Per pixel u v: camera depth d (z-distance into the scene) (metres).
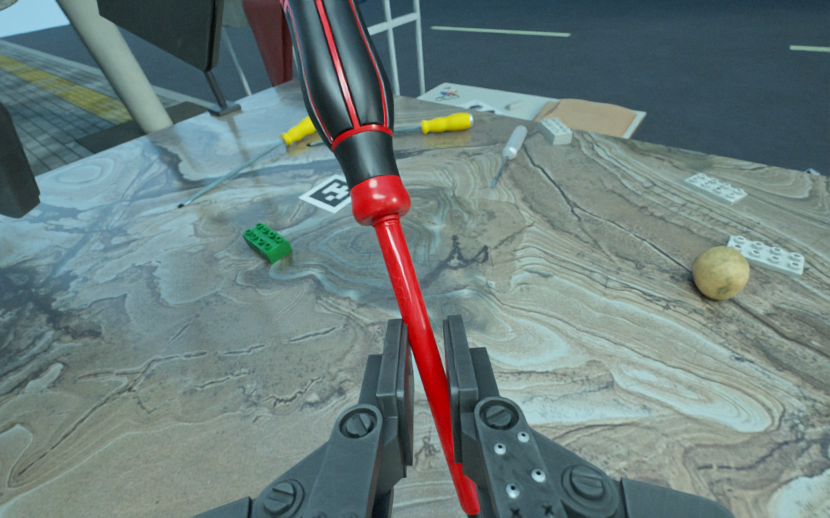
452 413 0.093
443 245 0.436
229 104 0.870
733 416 0.265
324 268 0.424
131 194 0.600
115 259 0.472
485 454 0.074
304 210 0.519
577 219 0.450
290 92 0.937
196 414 0.303
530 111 1.204
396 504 0.243
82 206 0.584
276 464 0.268
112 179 0.648
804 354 0.296
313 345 0.344
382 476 0.087
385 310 0.368
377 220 0.123
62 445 0.293
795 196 0.446
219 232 0.497
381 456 0.085
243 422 0.294
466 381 0.091
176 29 0.128
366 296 0.385
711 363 0.297
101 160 0.716
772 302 0.335
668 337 0.318
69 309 0.410
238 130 0.771
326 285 0.402
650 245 0.405
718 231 0.412
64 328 0.389
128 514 0.252
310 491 0.075
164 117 2.890
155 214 0.546
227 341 0.357
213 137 0.754
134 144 0.764
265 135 0.738
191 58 0.135
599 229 0.432
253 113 0.842
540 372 0.304
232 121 0.815
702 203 0.452
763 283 0.352
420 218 0.480
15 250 0.507
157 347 0.359
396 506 0.242
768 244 0.390
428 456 0.263
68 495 0.265
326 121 0.120
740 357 0.298
